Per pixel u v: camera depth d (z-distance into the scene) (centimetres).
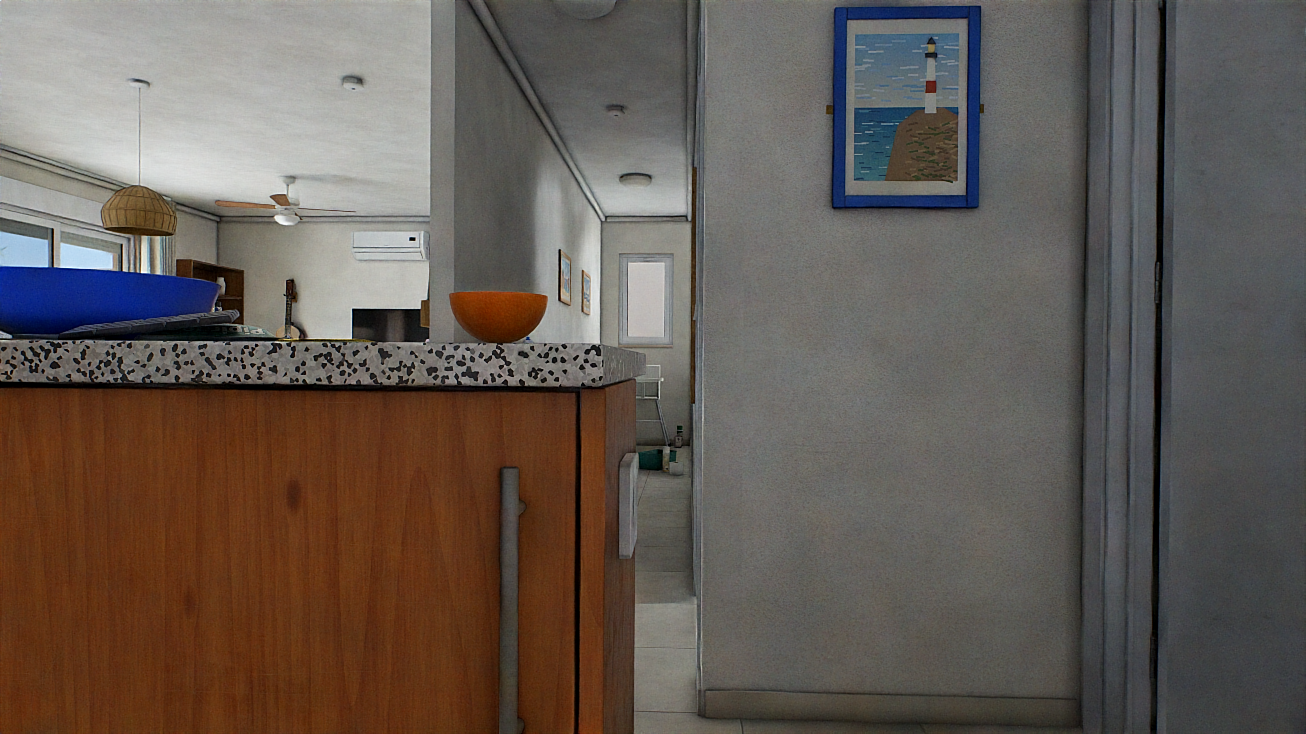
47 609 56.5
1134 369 179.7
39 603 56.6
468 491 55.2
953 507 194.9
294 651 55.8
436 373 53.2
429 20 360.9
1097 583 184.0
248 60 410.7
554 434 54.9
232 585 56.0
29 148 586.1
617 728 66.3
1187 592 176.3
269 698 55.9
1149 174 180.4
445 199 315.7
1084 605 192.1
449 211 315.7
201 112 497.7
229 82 443.5
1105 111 182.1
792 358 196.2
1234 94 174.6
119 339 92.0
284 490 55.7
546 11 350.8
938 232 194.4
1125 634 181.5
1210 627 176.0
